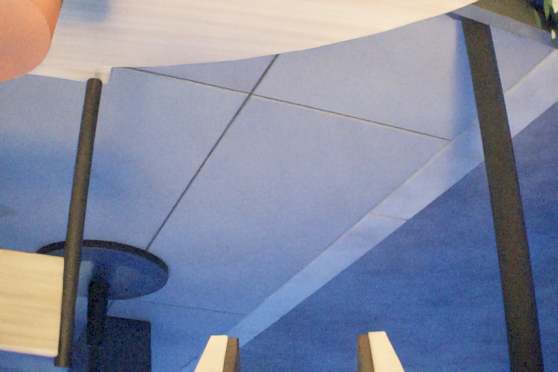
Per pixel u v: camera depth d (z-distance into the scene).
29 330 0.837
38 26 0.256
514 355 1.170
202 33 0.461
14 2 0.244
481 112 1.380
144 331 3.303
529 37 0.969
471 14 0.932
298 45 0.473
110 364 3.168
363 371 0.123
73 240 0.894
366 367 0.124
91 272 2.649
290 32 0.461
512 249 1.241
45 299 0.859
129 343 3.248
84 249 2.547
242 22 0.452
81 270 2.638
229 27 0.456
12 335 0.827
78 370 3.376
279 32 0.461
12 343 0.823
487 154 1.341
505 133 1.344
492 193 1.308
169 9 0.440
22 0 0.243
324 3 0.438
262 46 0.473
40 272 0.871
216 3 0.437
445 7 0.440
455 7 0.440
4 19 0.251
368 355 0.128
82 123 0.950
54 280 0.873
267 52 0.478
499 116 1.360
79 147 0.938
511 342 1.184
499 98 1.378
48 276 0.873
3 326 0.828
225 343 0.133
